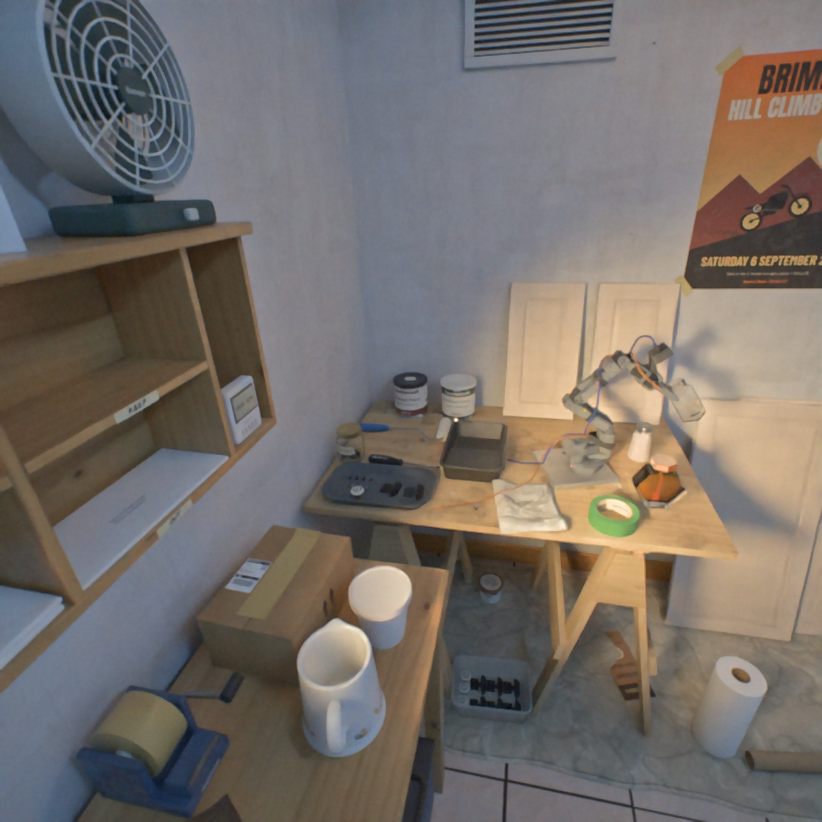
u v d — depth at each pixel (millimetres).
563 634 1256
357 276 1514
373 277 1538
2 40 393
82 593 436
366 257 1513
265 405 752
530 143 1283
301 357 1158
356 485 1219
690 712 1391
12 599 418
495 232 1402
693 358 1453
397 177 1388
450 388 1481
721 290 1352
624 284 1378
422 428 1494
